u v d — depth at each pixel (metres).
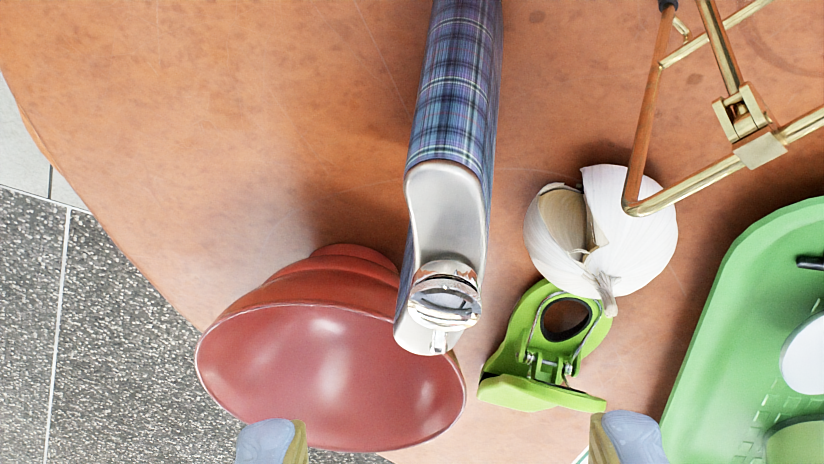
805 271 0.400
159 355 1.951
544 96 0.350
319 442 0.448
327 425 0.450
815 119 0.184
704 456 0.529
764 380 0.465
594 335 0.443
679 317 0.443
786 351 0.394
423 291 0.263
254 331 0.428
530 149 0.371
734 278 0.381
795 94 0.337
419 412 0.436
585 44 0.330
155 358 1.962
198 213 0.423
